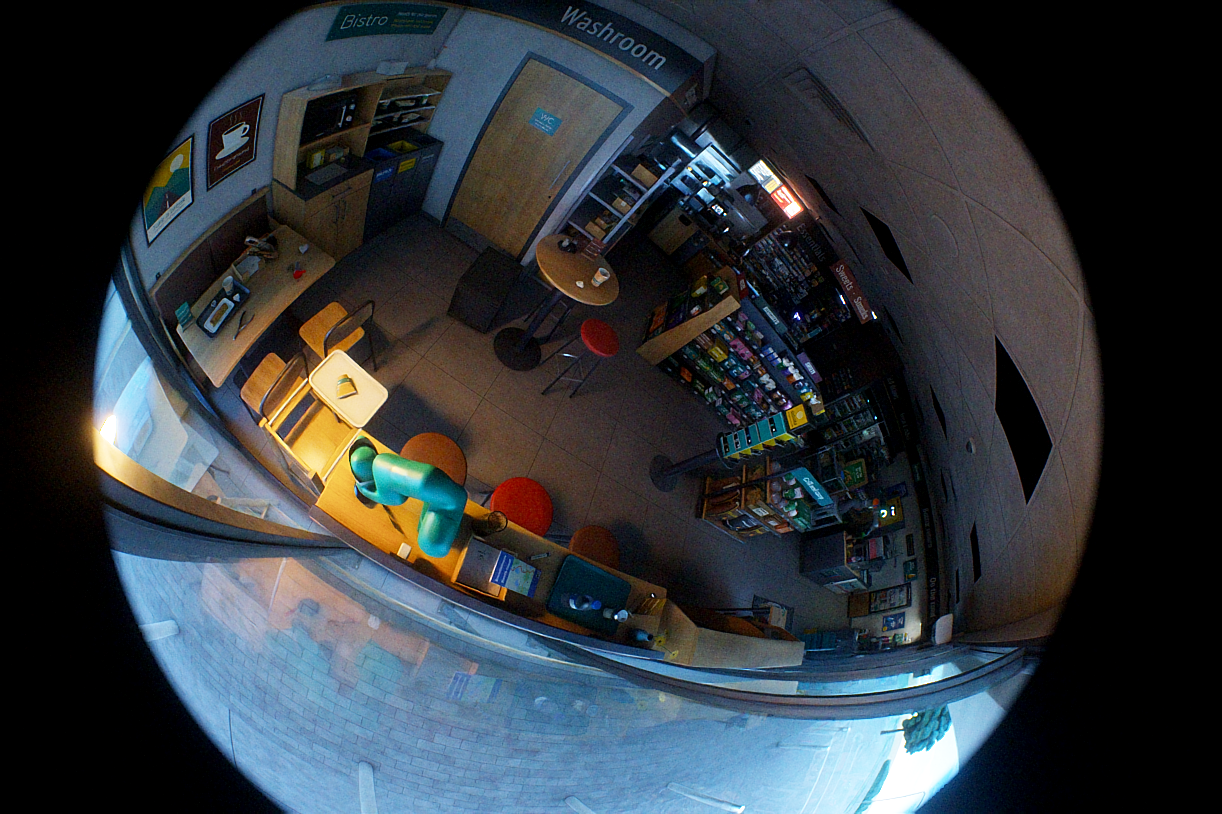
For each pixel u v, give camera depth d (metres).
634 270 4.633
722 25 0.601
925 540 4.688
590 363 3.267
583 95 1.554
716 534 3.410
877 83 0.254
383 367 2.009
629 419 3.282
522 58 1.297
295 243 1.140
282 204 1.073
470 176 2.270
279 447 1.011
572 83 1.475
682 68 1.207
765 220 6.319
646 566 2.694
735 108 2.565
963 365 1.025
